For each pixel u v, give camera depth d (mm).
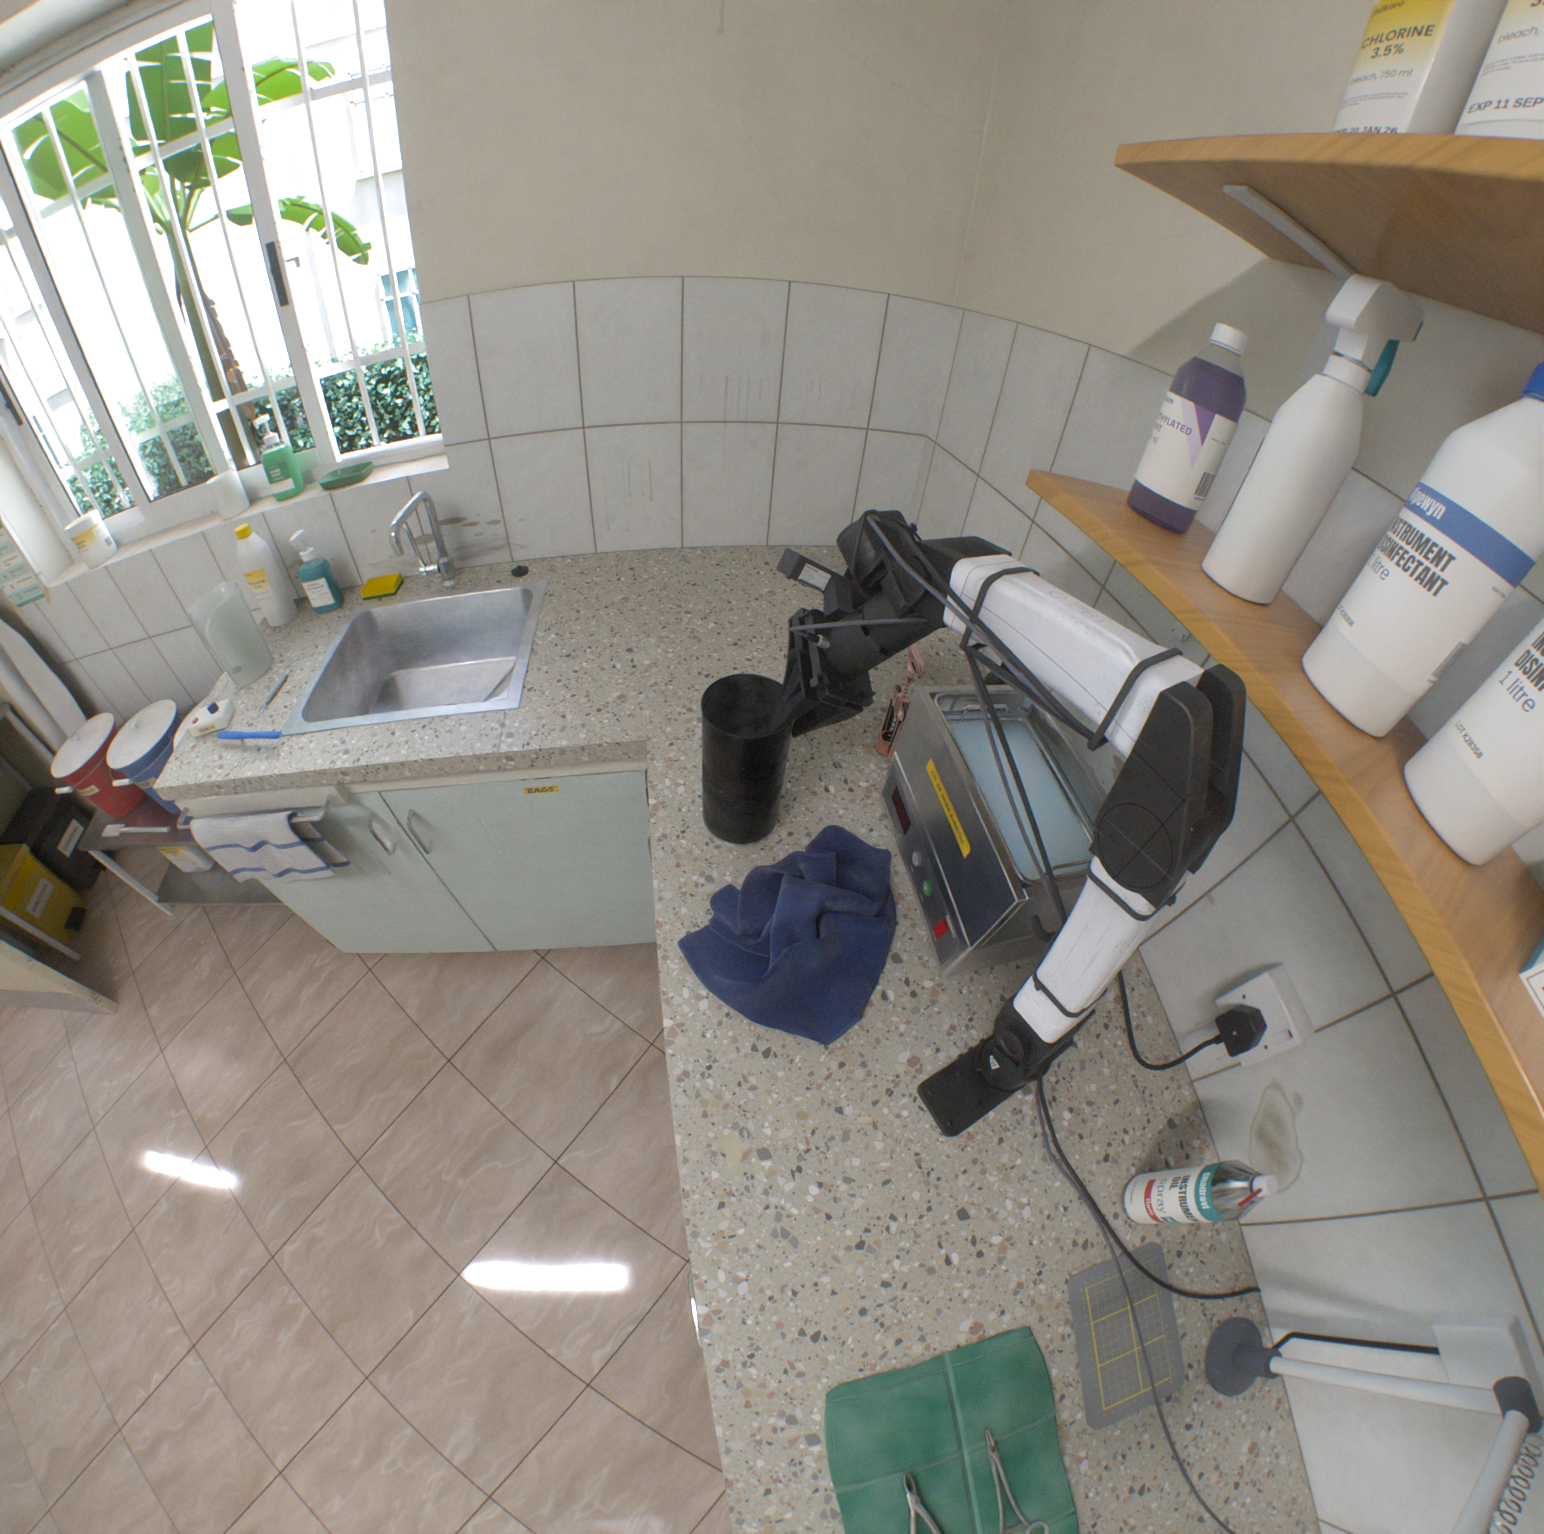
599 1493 585
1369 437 243
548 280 713
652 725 830
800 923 584
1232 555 311
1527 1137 76
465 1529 472
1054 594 321
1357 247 151
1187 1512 171
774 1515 228
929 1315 357
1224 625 288
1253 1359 242
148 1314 576
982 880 487
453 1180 1047
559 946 1381
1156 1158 439
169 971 1228
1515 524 108
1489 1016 108
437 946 1312
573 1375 775
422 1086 1191
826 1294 375
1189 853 250
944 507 1033
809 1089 512
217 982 1249
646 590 1078
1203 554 379
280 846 758
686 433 996
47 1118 784
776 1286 381
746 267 750
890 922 613
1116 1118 476
